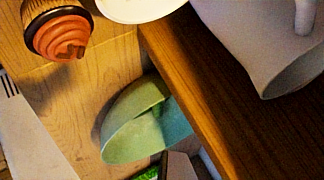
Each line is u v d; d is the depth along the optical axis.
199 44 0.428
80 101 0.534
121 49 0.471
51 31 0.305
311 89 0.407
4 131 1.432
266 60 0.297
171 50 0.422
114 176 0.992
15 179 1.353
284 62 0.284
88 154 0.742
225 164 0.361
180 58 0.417
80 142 0.667
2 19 0.329
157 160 1.086
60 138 0.609
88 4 0.369
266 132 0.380
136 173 1.073
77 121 0.586
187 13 0.449
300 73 0.368
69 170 1.374
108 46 0.450
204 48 0.425
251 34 0.306
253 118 0.386
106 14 0.273
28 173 1.361
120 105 0.512
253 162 0.364
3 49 0.363
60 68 0.439
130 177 1.066
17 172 1.360
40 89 0.455
